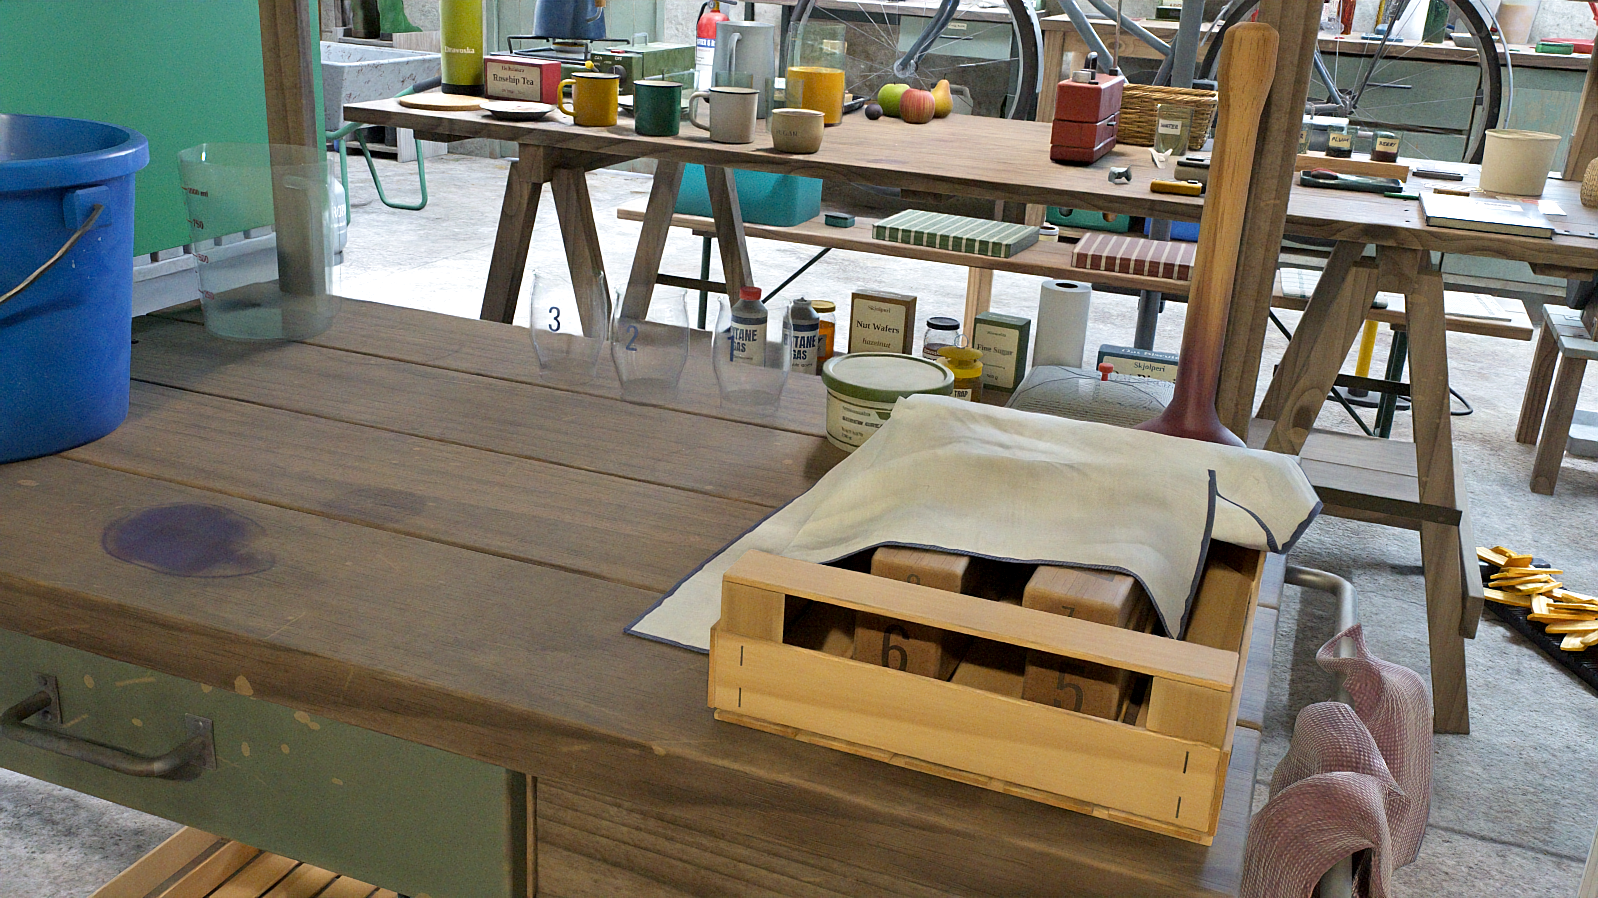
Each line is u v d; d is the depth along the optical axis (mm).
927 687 598
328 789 762
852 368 1013
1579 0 1867
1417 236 1917
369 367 1117
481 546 813
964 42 5255
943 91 2770
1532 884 1815
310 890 1297
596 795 718
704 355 2902
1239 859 575
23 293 854
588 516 863
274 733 764
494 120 2398
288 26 1227
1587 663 2352
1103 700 632
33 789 1824
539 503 877
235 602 733
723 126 2294
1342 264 2597
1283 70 955
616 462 952
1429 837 1898
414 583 765
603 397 1083
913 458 738
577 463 946
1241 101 867
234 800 791
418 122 2425
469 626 723
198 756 787
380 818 754
